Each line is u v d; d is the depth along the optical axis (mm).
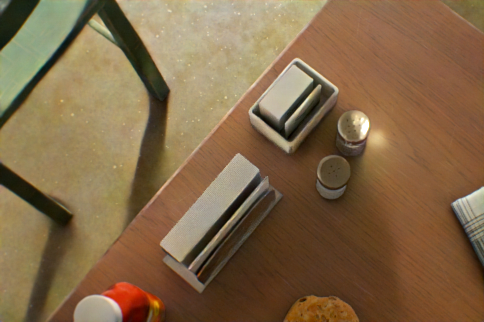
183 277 888
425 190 922
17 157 1702
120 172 1695
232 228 832
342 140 878
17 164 1698
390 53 969
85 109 1734
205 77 1756
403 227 909
